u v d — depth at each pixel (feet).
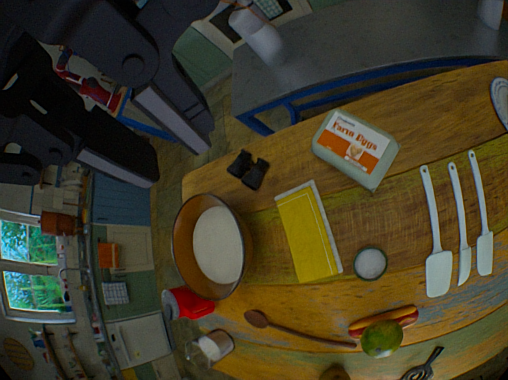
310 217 1.255
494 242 0.461
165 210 6.831
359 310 0.947
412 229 0.875
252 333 1.337
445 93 0.787
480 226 0.568
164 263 6.451
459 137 0.729
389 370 0.645
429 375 0.405
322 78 1.407
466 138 0.693
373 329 0.693
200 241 1.538
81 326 3.753
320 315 1.083
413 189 0.911
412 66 1.026
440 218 0.773
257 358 1.248
